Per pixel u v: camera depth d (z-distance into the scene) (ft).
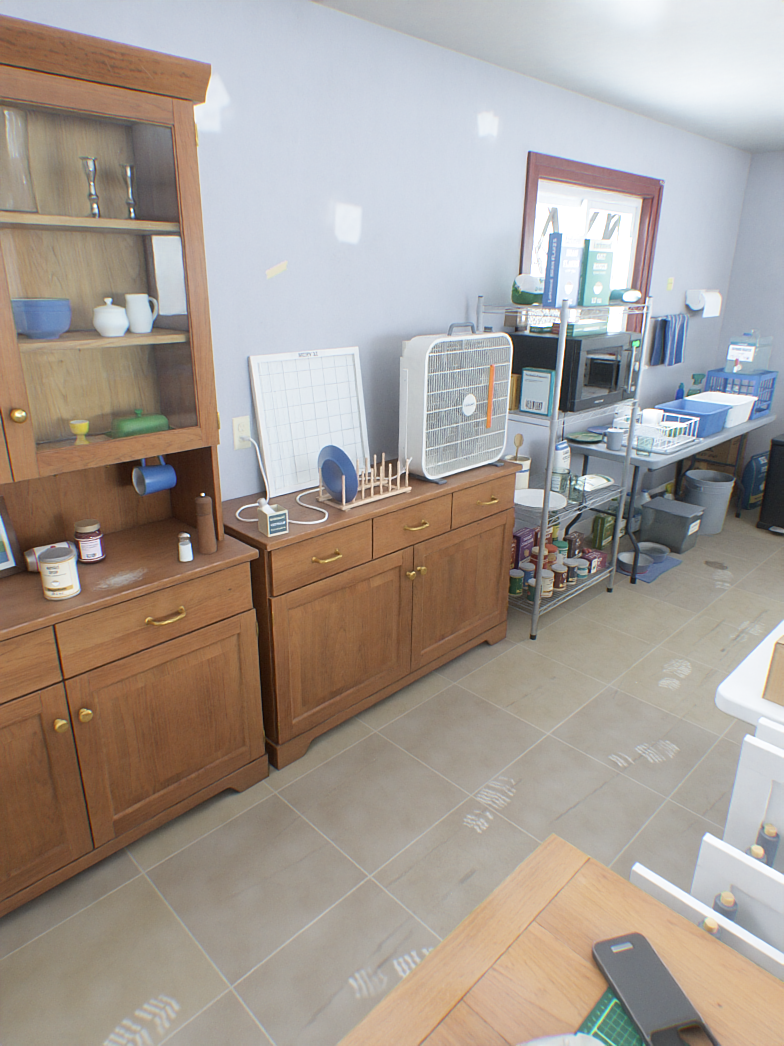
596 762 7.791
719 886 3.667
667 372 15.325
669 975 2.833
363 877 6.281
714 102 10.966
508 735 8.230
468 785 7.421
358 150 7.908
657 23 7.542
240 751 7.128
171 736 6.446
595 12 7.244
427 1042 2.616
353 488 7.474
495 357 8.852
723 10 7.152
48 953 5.554
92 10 5.675
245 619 6.712
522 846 6.639
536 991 2.806
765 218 15.600
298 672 7.446
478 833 6.787
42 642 5.326
